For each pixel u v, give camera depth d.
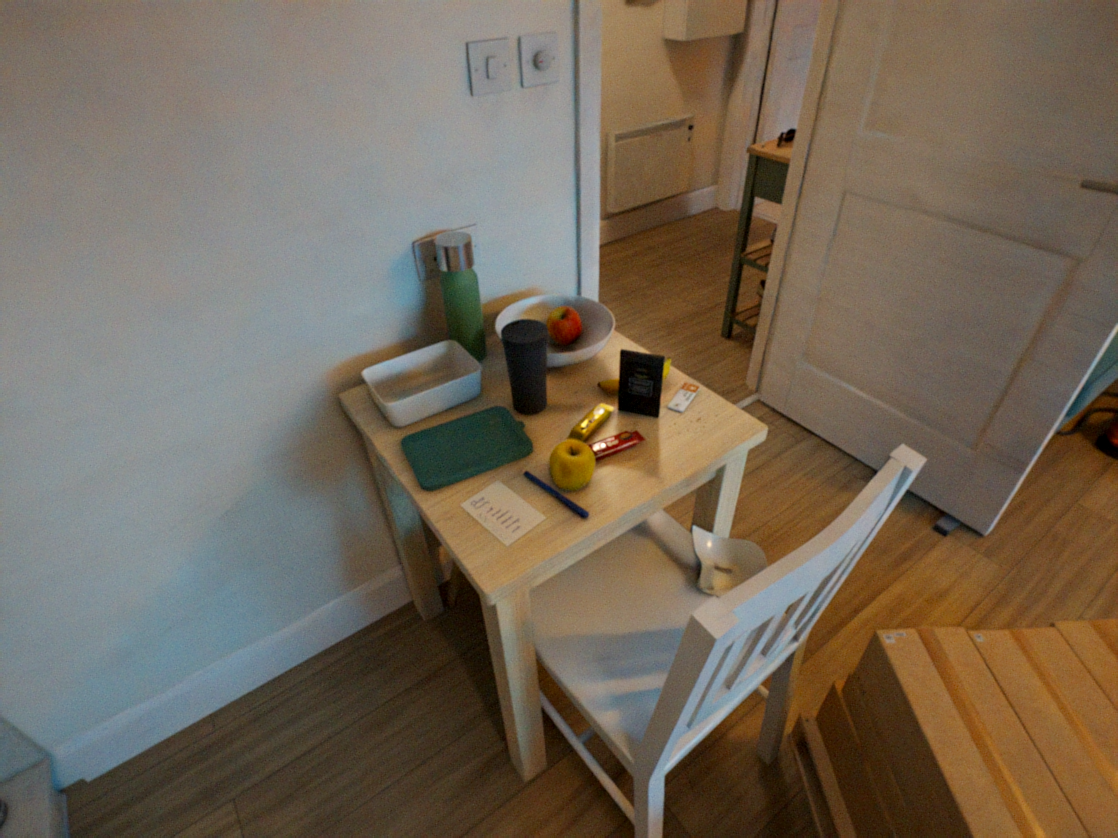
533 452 1.067
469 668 1.537
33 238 0.842
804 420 2.209
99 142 0.833
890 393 1.883
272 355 1.131
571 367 1.272
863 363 1.921
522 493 0.989
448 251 1.132
